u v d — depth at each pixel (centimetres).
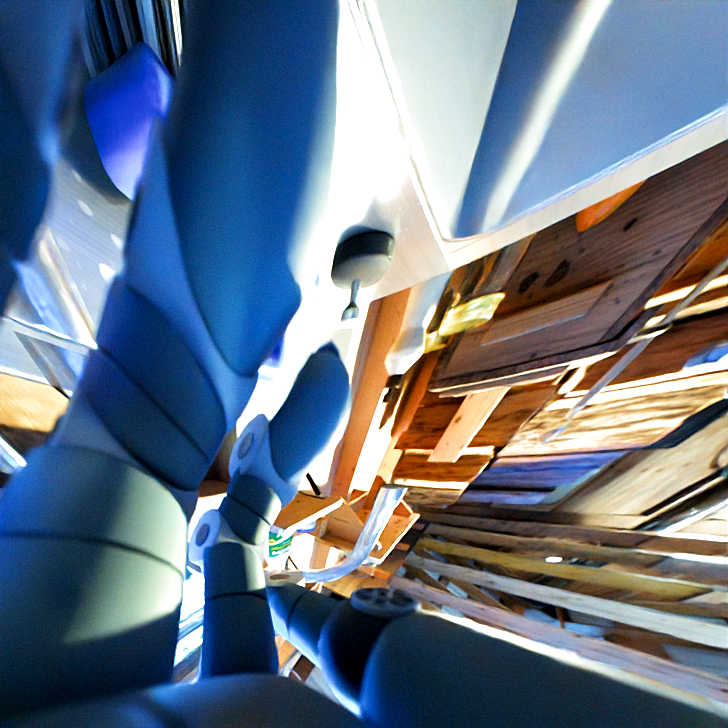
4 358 17.2
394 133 19.6
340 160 20.8
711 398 94.6
